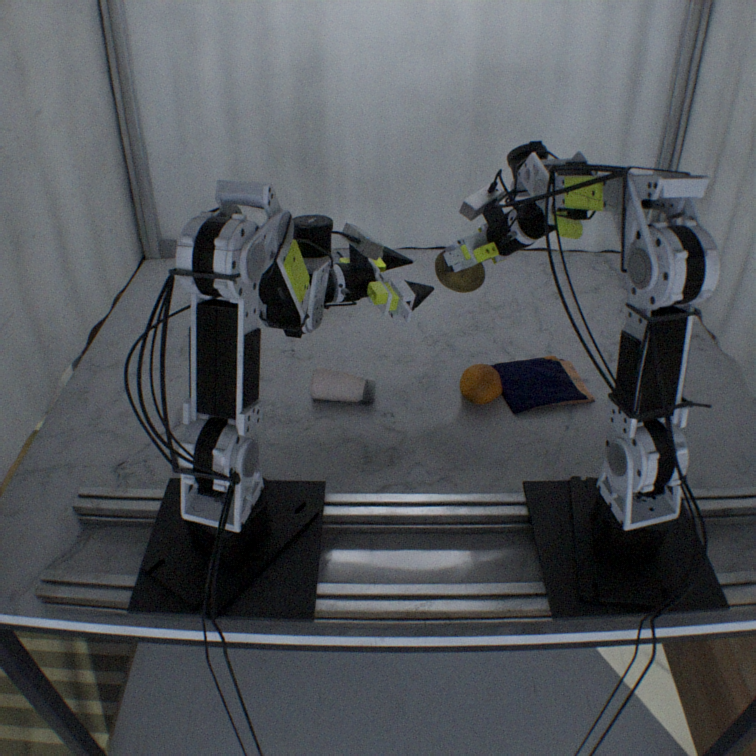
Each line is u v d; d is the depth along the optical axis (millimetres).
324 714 1331
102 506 868
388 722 1316
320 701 1356
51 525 888
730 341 1217
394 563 843
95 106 1261
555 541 810
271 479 970
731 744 1036
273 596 748
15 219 997
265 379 1174
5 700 1531
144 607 731
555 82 1361
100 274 1327
